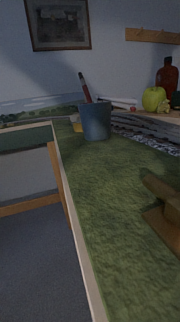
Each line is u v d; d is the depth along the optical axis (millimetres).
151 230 52
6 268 744
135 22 961
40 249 847
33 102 948
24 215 1158
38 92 958
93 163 120
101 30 919
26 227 1030
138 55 1068
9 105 907
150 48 1073
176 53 1159
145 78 1165
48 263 758
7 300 596
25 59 855
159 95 437
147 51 1076
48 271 716
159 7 964
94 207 69
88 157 134
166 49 1117
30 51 845
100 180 92
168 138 144
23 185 1197
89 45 923
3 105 895
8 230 1014
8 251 847
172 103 460
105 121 176
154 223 53
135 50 1045
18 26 772
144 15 958
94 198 75
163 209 59
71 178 99
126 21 941
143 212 59
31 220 1096
